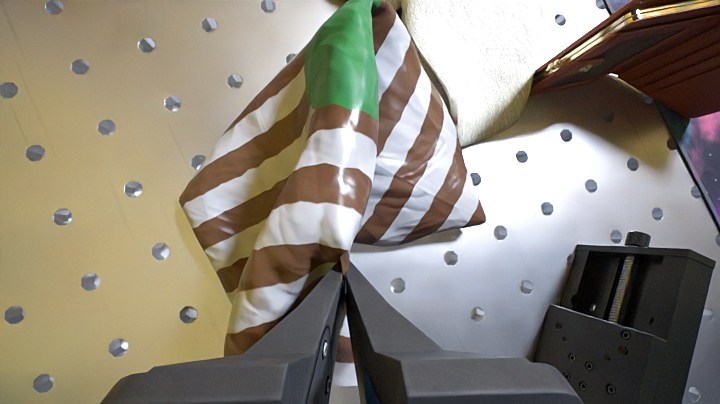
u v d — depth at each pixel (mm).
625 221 268
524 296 249
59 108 217
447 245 244
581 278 243
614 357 187
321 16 249
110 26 227
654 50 237
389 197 205
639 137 278
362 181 120
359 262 234
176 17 234
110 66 224
